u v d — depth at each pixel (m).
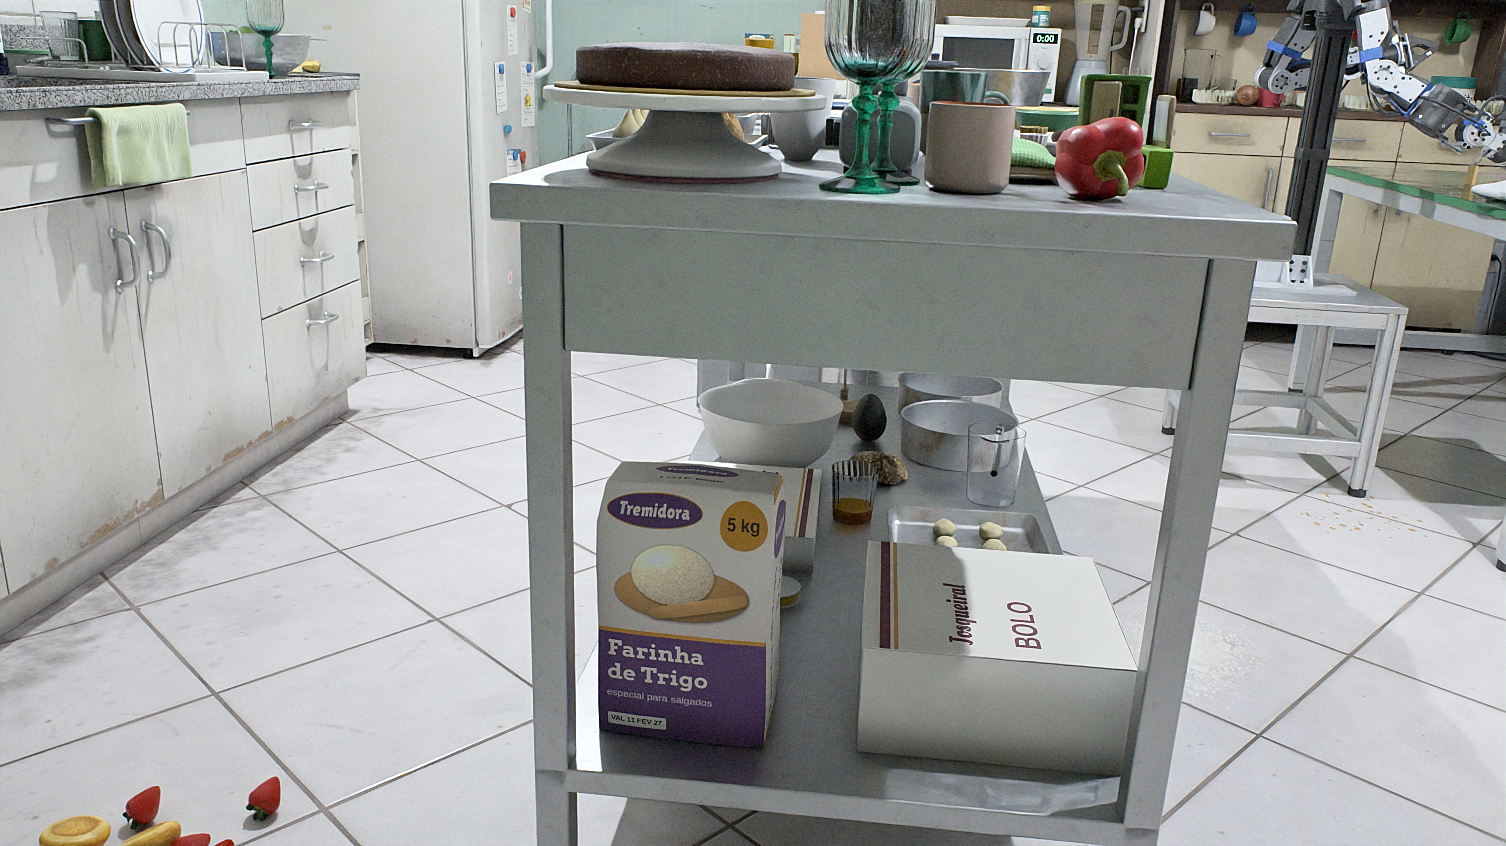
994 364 1.057
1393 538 2.565
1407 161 4.054
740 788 1.217
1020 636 1.278
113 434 2.089
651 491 1.225
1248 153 4.105
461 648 1.950
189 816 1.506
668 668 1.260
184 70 2.446
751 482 1.240
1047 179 1.173
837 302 1.056
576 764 1.242
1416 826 1.580
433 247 3.611
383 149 3.533
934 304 1.046
